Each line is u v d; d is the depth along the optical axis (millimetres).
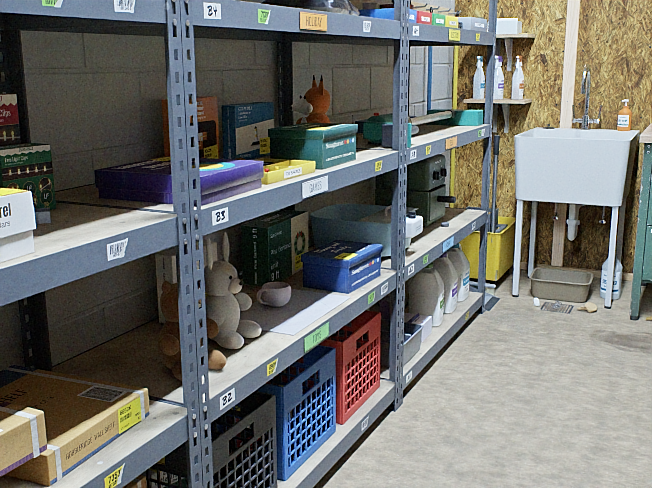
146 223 1450
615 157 3727
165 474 1918
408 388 2978
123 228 1408
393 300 2732
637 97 4211
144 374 1811
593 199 3824
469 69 4580
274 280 2529
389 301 2990
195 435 1623
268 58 2680
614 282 4034
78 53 1871
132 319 2150
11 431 1204
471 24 3303
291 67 2716
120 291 2094
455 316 3506
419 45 3738
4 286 1137
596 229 4452
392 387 2742
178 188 1492
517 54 4441
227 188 1710
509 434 2606
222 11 1574
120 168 1725
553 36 4335
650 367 3167
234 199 1699
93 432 1432
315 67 3014
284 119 2772
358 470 2383
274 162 2166
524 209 4610
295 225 2639
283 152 2199
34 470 1338
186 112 1492
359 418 2509
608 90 4268
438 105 4442
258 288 2494
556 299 4049
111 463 1409
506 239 4270
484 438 2580
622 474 2351
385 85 3678
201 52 2324
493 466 2401
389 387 2746
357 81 3380
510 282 4394
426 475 2352
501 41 4465
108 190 1707
